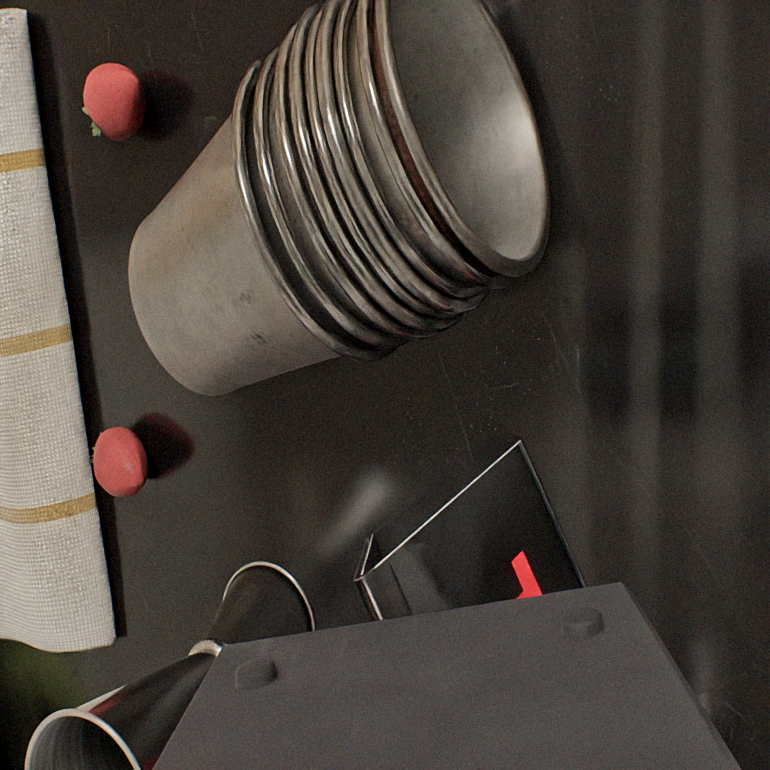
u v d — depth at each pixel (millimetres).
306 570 373
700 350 303
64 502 395
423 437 345
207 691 136
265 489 374
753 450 302
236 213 270
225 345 297
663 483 314
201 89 356
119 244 381
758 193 289
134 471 370
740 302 296
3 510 409
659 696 110
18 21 370
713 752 96
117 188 378
